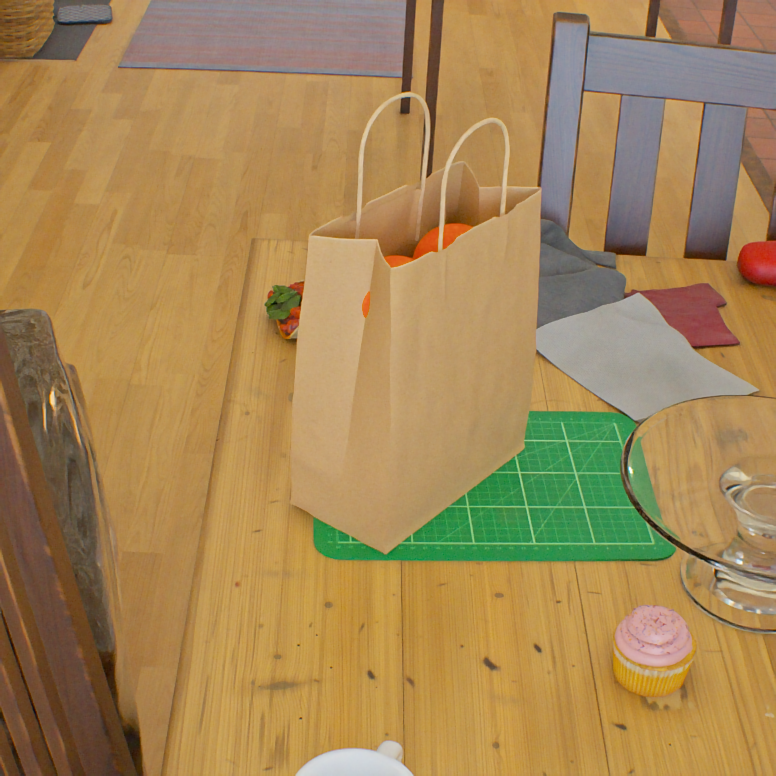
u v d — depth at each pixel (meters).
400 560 1.146
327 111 4.052
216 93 4.139
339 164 3.730
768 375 1.422
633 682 1.019
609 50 1.619
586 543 1.172
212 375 2.813
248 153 3.766
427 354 1.090
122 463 2.545
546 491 1.232
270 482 1.228
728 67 1.615
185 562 2.319
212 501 1.200
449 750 0.970
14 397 0.905
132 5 4.850
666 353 1.421
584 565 1.151
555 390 1.378
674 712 1.010
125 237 3.311
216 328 2.971
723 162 1.664
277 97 4.131
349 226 1.107
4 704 0.881
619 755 0.972
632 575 1.143
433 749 0.970
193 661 1.033
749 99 1.627
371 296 1.078
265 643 1.054
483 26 4.811
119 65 4.303
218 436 1.285
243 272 3.188
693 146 3.980
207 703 0.997
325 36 4.617
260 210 3.468
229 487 1.218
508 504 1.213
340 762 0.833
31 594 0.967
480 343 1.151
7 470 0.913
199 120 3.952
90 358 2.845
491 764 0.961
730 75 1.618
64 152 3.725
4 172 3.602
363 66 4.381
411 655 1.051
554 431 1.313
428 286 1.063
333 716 0.993
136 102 4.053
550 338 1.436
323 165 3.720
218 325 2.982
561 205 1.685
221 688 1.011
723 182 1.673
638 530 1.190
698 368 1.408
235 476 1.232
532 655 1.057
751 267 1.572
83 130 3.860
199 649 1.045
